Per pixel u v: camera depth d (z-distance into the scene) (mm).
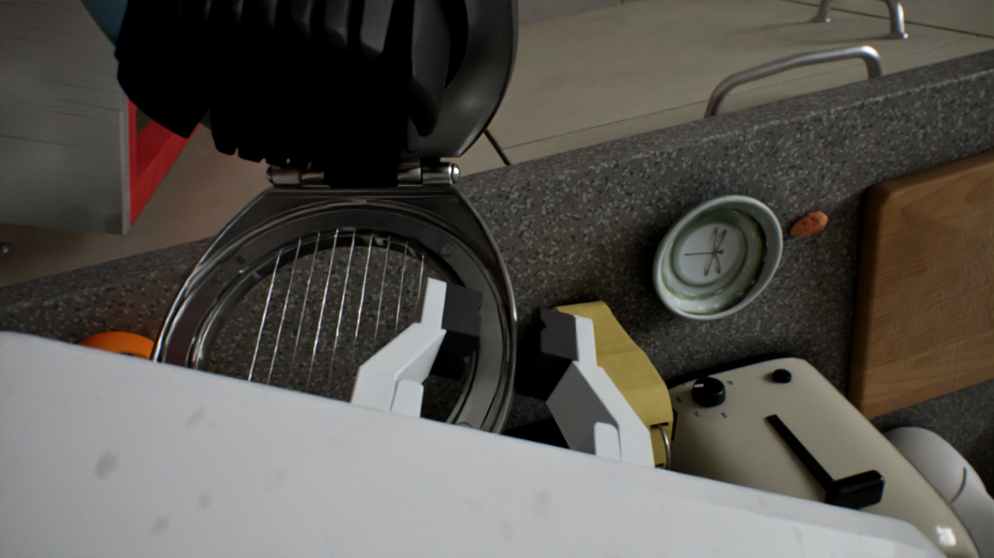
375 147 164
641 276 478
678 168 443
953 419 636
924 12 769
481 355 170
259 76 156
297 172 198
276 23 112
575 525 117
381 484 111
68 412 103
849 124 457
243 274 189
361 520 106
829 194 481
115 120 460
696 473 452
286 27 116
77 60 438
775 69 544
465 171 572
